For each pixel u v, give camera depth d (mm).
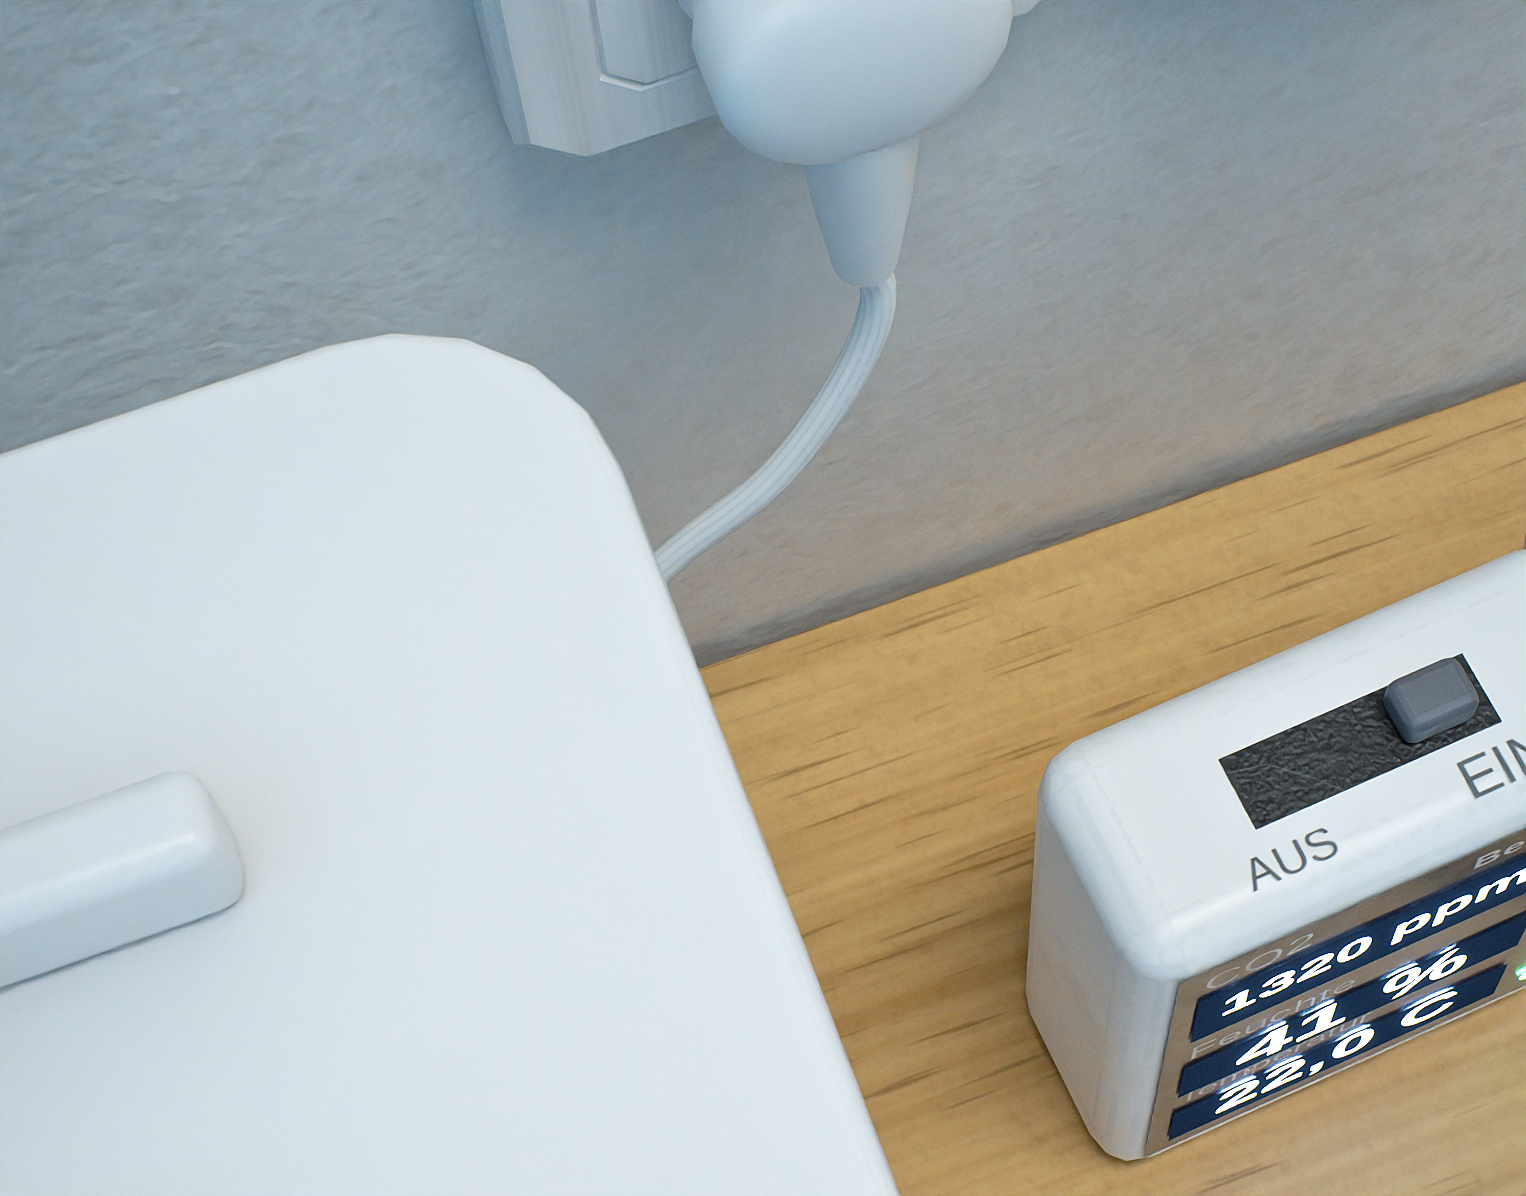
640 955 294
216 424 318
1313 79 490
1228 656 586
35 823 285
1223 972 457
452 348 321
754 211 467
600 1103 288
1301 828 454
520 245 453
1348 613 588
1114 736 462
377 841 299
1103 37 459
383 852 299
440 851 299
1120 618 590
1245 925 451
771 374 511
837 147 385
